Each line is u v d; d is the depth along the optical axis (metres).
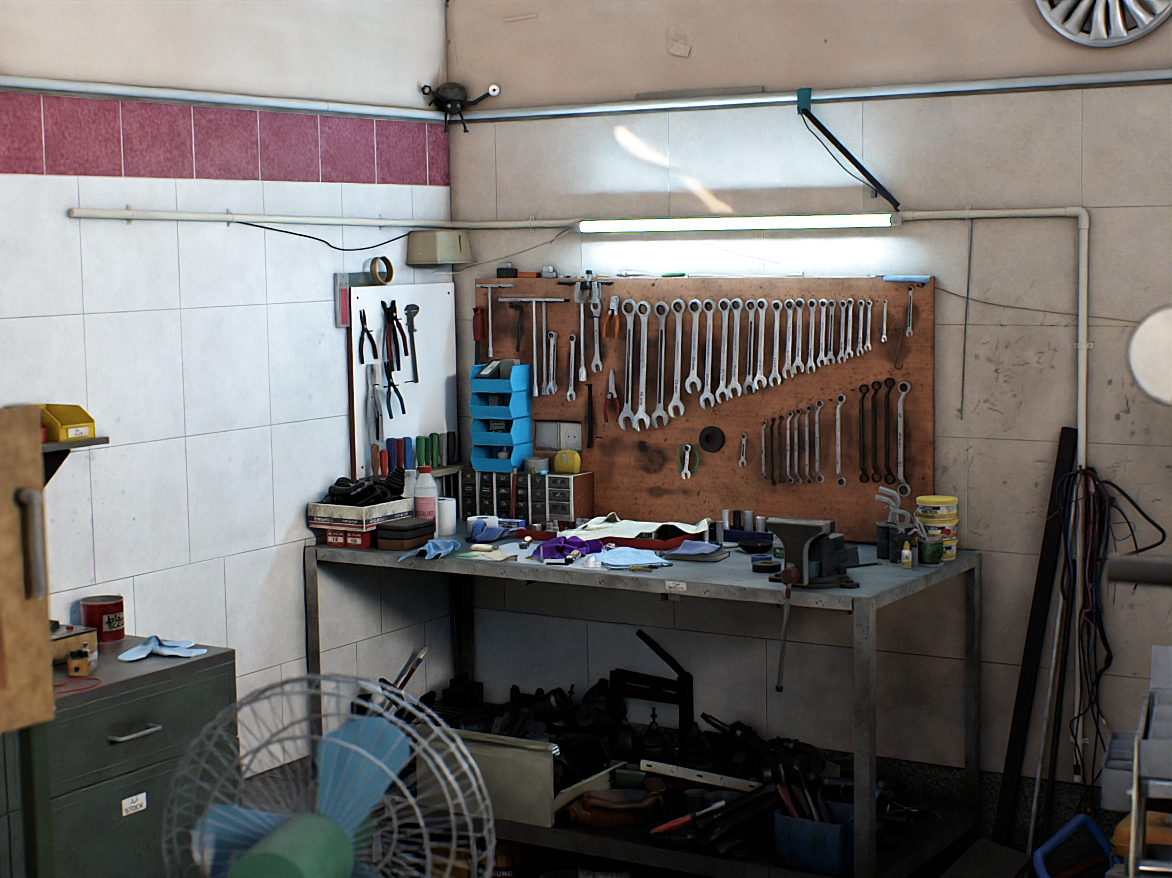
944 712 5.155
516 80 5.698
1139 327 1.928
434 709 5.707
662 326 5.453
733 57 5.312
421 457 5.650
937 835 4.858
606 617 5.698
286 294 5.221
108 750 4.098
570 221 5.603
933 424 5.085
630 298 5.514
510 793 5.033
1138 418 4.800
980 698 5.096
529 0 5.647
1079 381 4.849
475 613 5.953
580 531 5.294
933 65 5.008
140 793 4.182
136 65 4.724
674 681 5.521
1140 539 4.827
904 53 5.047
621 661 5.685
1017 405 4.964
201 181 4.920
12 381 4.414
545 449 5.756
